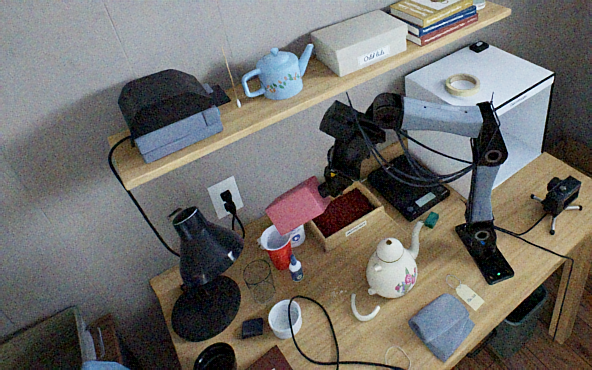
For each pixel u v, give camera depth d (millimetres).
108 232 1025
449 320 1021
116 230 1035
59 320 987
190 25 954
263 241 1169
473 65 1412
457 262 1181
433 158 1432
